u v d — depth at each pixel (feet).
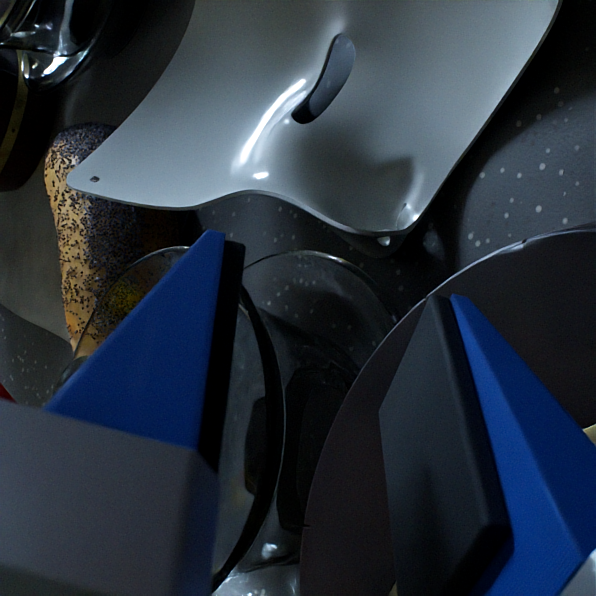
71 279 1.129
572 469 0.166
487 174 0.812
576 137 0.737
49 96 1.637
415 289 0.855
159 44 1.379
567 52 0.760
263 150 0.972
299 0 1.003
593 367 0.285
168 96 1.092
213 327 0.203
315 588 0.365
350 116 0.909
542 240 0.314
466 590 0.174
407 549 0.206
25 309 1.563
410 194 0.864
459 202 0.833
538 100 0.779
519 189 0.778
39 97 1.611
